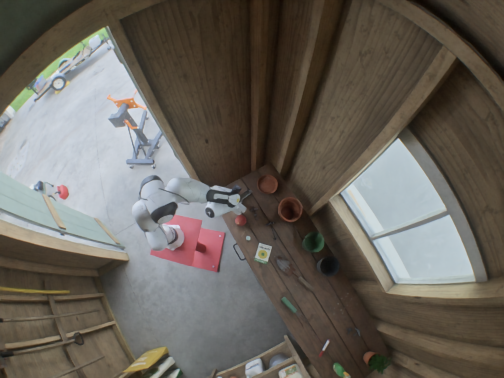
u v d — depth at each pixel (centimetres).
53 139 289.9
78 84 363.3
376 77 44.2
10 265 71.4
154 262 202.0
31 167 268.0
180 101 84.1
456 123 27.3
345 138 73.2
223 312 181.9
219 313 181.5
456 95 23.8
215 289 191.2
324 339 97.3
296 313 102.4
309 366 147.9
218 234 211.6
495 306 18.8
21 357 38.9
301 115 84.6
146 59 56.8
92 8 25.2
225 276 196.1
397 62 34.7
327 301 106.8
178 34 54.6
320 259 117.1
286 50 72.8
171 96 78.8
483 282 25.3
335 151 83.8
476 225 29.0
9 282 67.7
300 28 57.2
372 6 28.7
